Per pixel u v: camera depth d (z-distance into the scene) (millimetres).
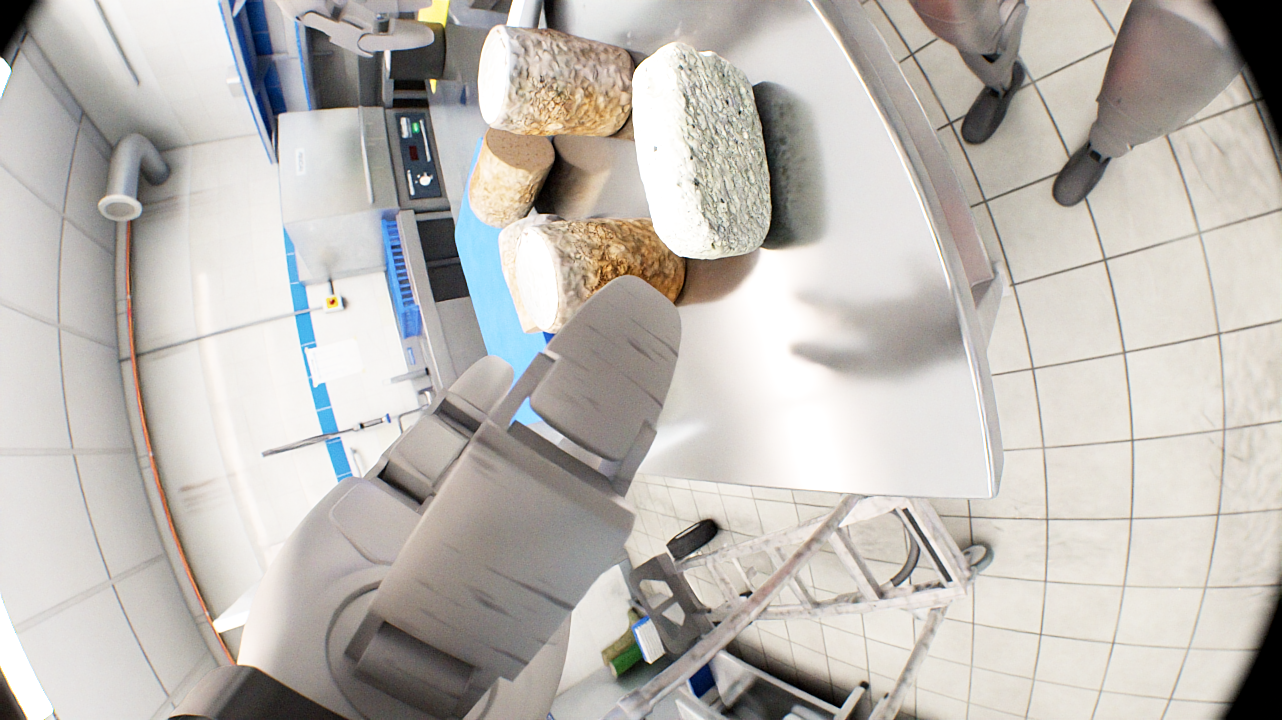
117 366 1139
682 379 265
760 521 1440
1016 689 637
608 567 2509
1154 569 372
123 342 1187
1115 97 148
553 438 527
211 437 1425
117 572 796
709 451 261
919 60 593
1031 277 563
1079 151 398
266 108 1531
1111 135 237
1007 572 685
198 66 1056
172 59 924
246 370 1581
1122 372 438
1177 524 338
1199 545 289
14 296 501
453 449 132
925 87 610
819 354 174
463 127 528
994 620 712
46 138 554
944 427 131
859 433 165
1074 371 523
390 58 490
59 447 673
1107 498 478
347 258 1749
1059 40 353
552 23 268
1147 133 145
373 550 76
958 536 798
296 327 1762
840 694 1234
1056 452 574
